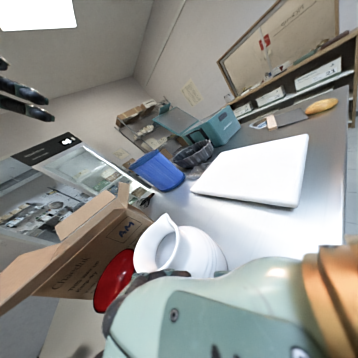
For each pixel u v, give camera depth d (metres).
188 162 0.557
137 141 2.304
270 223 0.202
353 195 0.728
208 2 1.115
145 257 0.148
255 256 0.176
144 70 2.041
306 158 0.273
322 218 0.170
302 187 0.223
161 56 1.717
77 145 1.335
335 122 0.318
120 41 1.487
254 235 0.200
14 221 4.070
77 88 1.752
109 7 1.112
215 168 0.412
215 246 0.159
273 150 0.316
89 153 1.833
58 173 1.426
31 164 1.141
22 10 0.822
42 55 1.138
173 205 0.419
